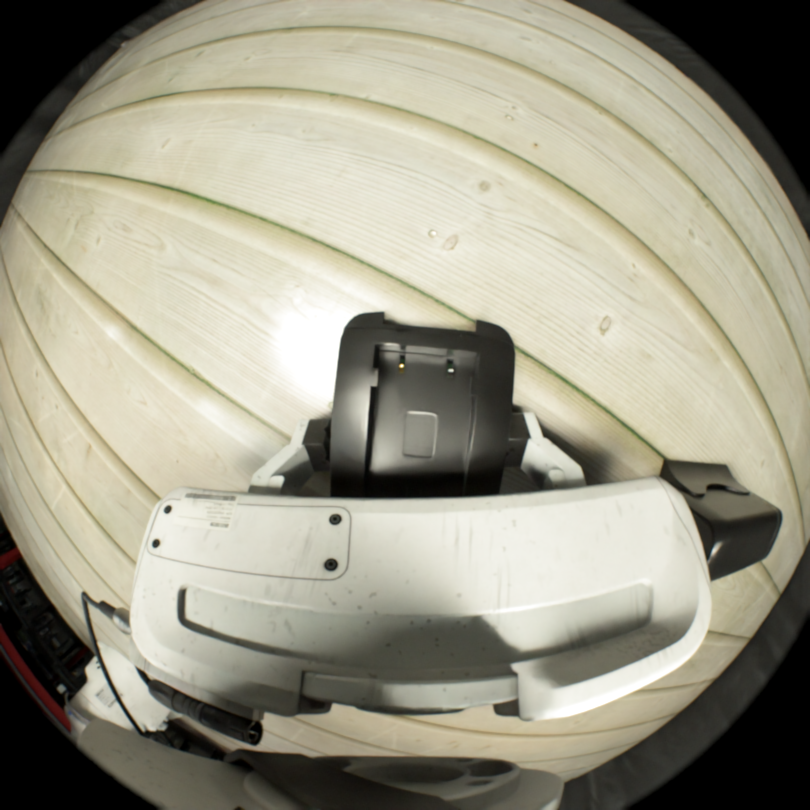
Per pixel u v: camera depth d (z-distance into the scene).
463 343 0.126
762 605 0.144
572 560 0.080
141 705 0.207
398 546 0.091
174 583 0.081
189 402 0.173
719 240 0.119
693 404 0.141
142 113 0.145
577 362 0.147
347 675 0.063
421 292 0.151
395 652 0.070
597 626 0.065
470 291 0.149
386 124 0.138
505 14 0.101
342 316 0.157
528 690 0.054
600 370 0.146
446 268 0.148
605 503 0.091
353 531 0.096
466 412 0.137
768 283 0.112
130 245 0.164
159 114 0.145
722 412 0.138
